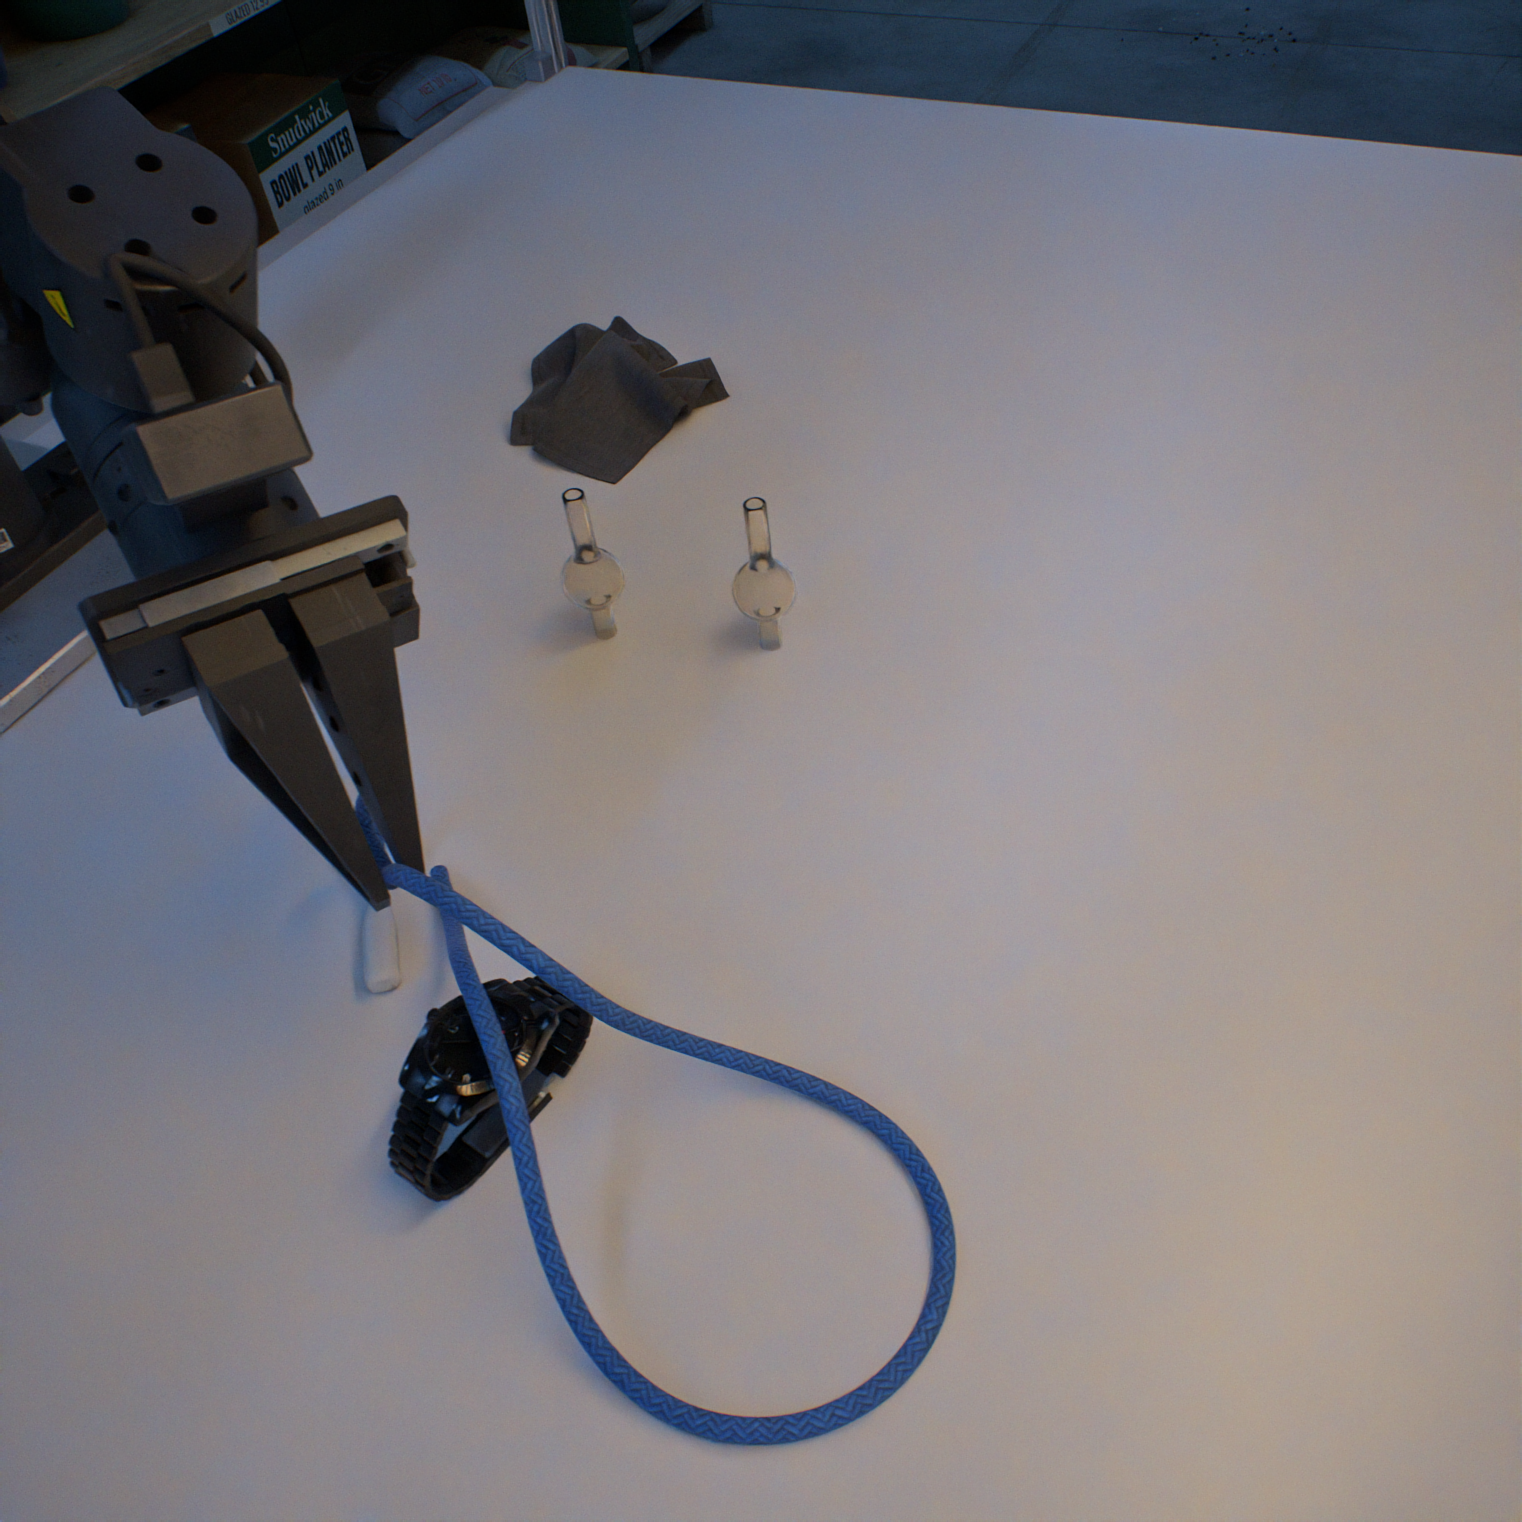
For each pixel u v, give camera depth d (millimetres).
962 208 946
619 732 617
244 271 401
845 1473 396
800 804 577
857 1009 504
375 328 899
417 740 625
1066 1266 432
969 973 511
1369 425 729
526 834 579
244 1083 506
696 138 1067
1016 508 707
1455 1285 418
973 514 707
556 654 659
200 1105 501
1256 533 676
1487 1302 413
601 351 777
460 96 2542
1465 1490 379
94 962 552
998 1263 435
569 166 1050
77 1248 466
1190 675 611
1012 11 3147
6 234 406
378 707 439
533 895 556
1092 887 534
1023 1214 445
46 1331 447
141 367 380
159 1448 418
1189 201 924
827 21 3203
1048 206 937
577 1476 402
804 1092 475
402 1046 511
